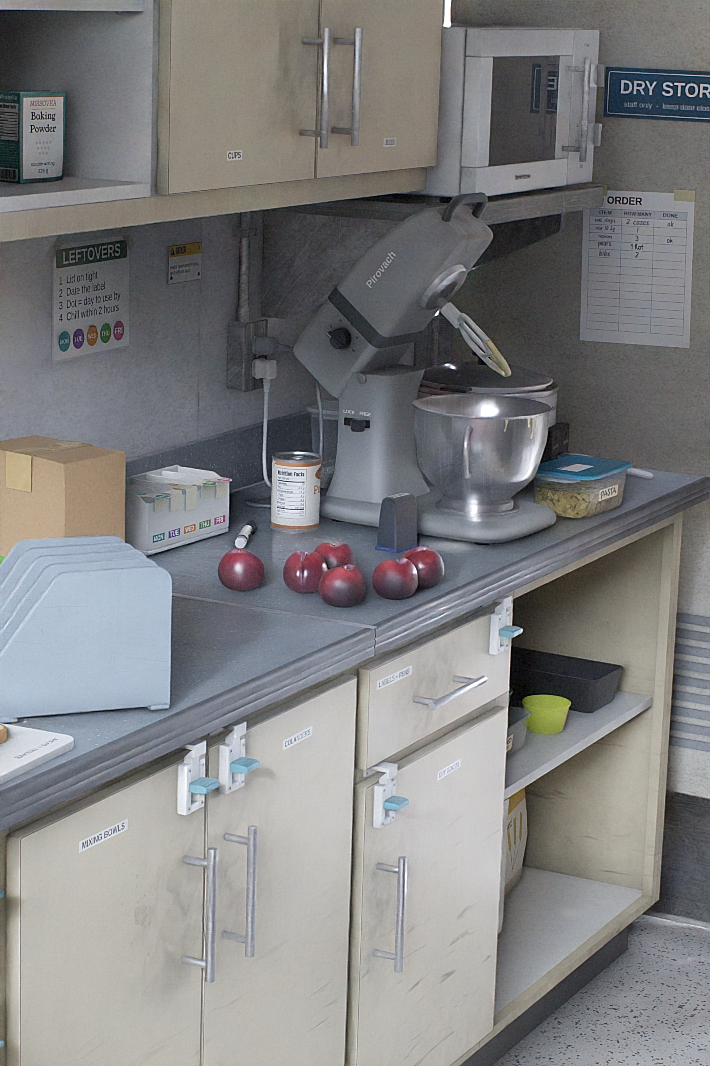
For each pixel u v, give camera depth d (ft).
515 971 13.628
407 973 11.689
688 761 15.240
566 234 15.007
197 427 13.218
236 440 13.439
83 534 11.021
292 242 13.439
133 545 11.904
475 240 12.428
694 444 14.854
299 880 10.578
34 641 9.109
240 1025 10.274
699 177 14.544
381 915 11.351
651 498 13.662
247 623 10.710
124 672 9.277
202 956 9.929
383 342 12.610
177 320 12.901
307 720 10.453
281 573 11.642
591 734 13.870
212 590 11.273
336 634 10.575
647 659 14.645
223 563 11.222
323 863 10.759
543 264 15.113
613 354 15.000
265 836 10.254
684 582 15.043
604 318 14.984
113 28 10.529
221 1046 10.151
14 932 8.731
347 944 11.074
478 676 11.976
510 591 11.950
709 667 15.049
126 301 12.438
